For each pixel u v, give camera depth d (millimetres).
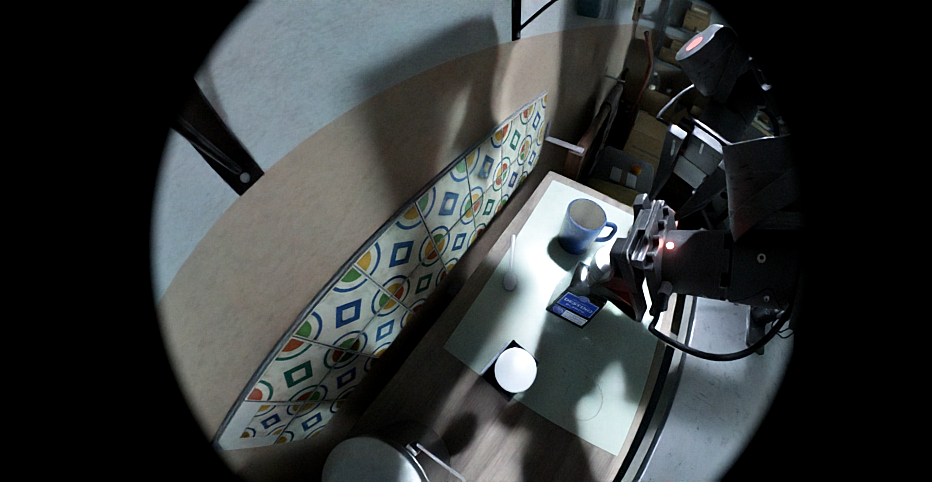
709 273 113
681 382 280
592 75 707
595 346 335
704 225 1351
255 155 100
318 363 221
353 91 138
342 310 226
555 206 510
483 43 215
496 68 260
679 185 1609
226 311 113
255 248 124
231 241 105
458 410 303
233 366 125
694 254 124
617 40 846
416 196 258
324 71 111
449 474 243
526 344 351
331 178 160
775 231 78
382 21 120
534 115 418
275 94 93
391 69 152
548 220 489
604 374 308
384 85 156
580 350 335
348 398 327
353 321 251
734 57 93
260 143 100
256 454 160
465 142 293
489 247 602
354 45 117
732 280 98
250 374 144
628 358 315
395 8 120
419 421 295
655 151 1126
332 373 251
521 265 433
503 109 329
